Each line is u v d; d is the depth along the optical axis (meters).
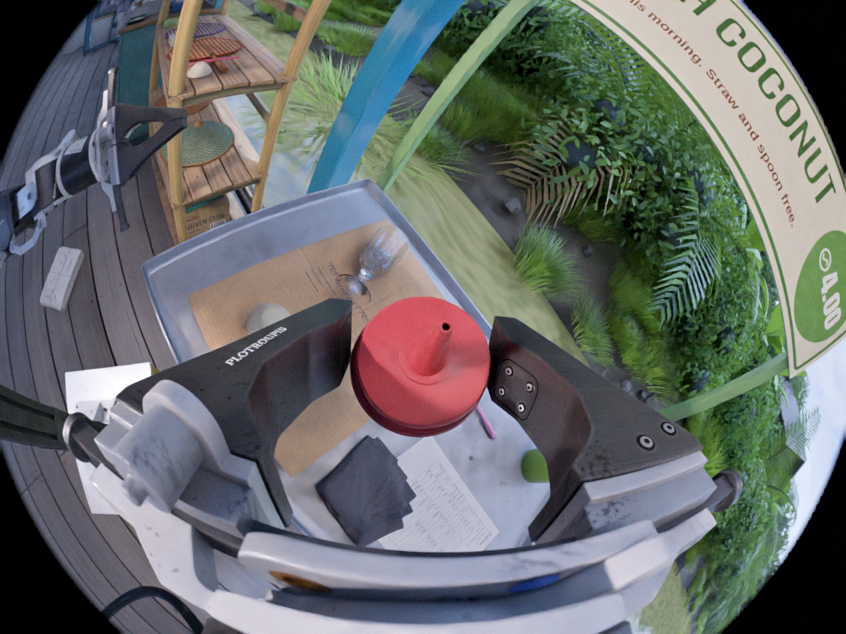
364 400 0.102
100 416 0.332
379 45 0.446
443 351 0.074
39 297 0.448
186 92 0.379
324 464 0.356
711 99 0.159
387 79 0.503
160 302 0.316
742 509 2.605
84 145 0.095
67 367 0.511
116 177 0.144
